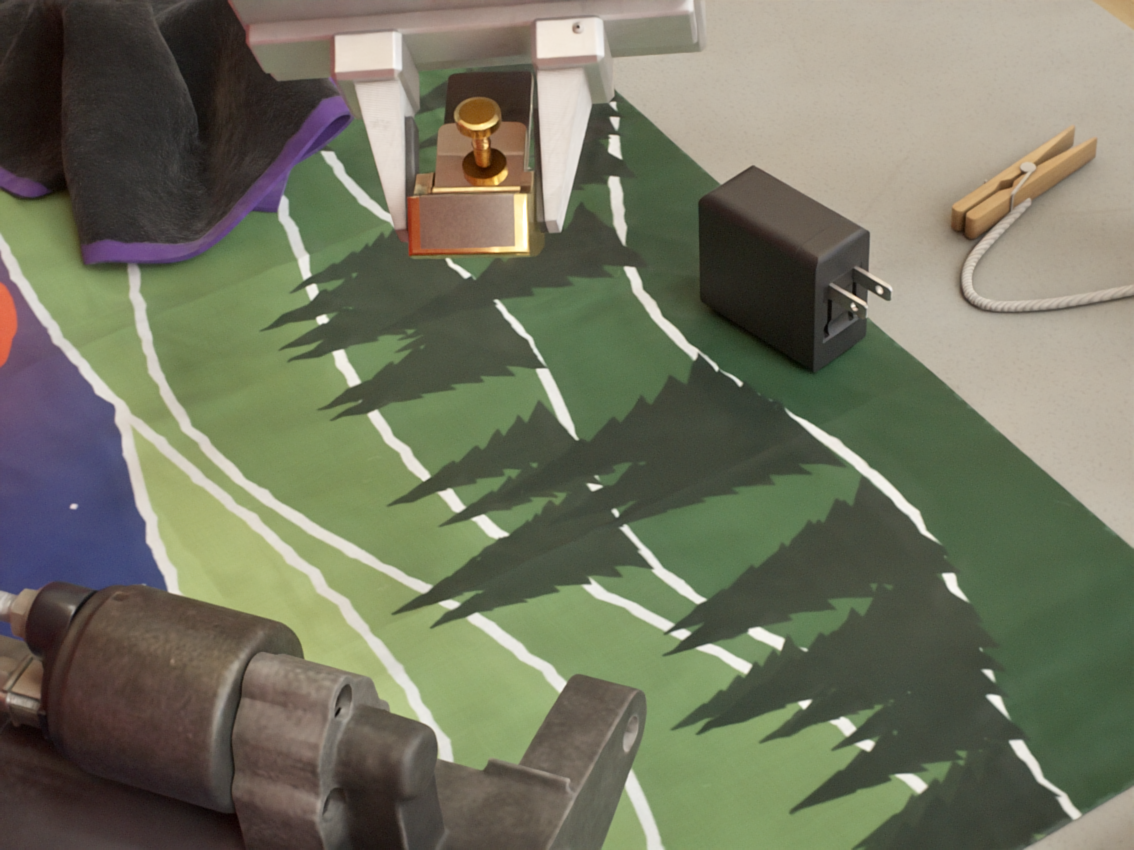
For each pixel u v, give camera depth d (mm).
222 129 1052
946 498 903
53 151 1052
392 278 1000
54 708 700
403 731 685
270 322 985
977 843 796
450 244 599
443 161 630
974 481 908
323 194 1039
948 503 901
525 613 873
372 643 866
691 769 822
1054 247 998
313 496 917
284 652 709
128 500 919
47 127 1060
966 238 1004
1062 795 807
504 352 967
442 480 920
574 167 631
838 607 869
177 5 1059
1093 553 881
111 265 1013
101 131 1026
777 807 809
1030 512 896
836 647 856
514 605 875
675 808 811
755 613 868
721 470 917
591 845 753
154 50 1040
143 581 890
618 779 763
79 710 695
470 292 992
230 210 1014
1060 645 852
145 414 951
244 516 911
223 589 886
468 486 917
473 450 930
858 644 856
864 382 947
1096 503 899
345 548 898
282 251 1014
